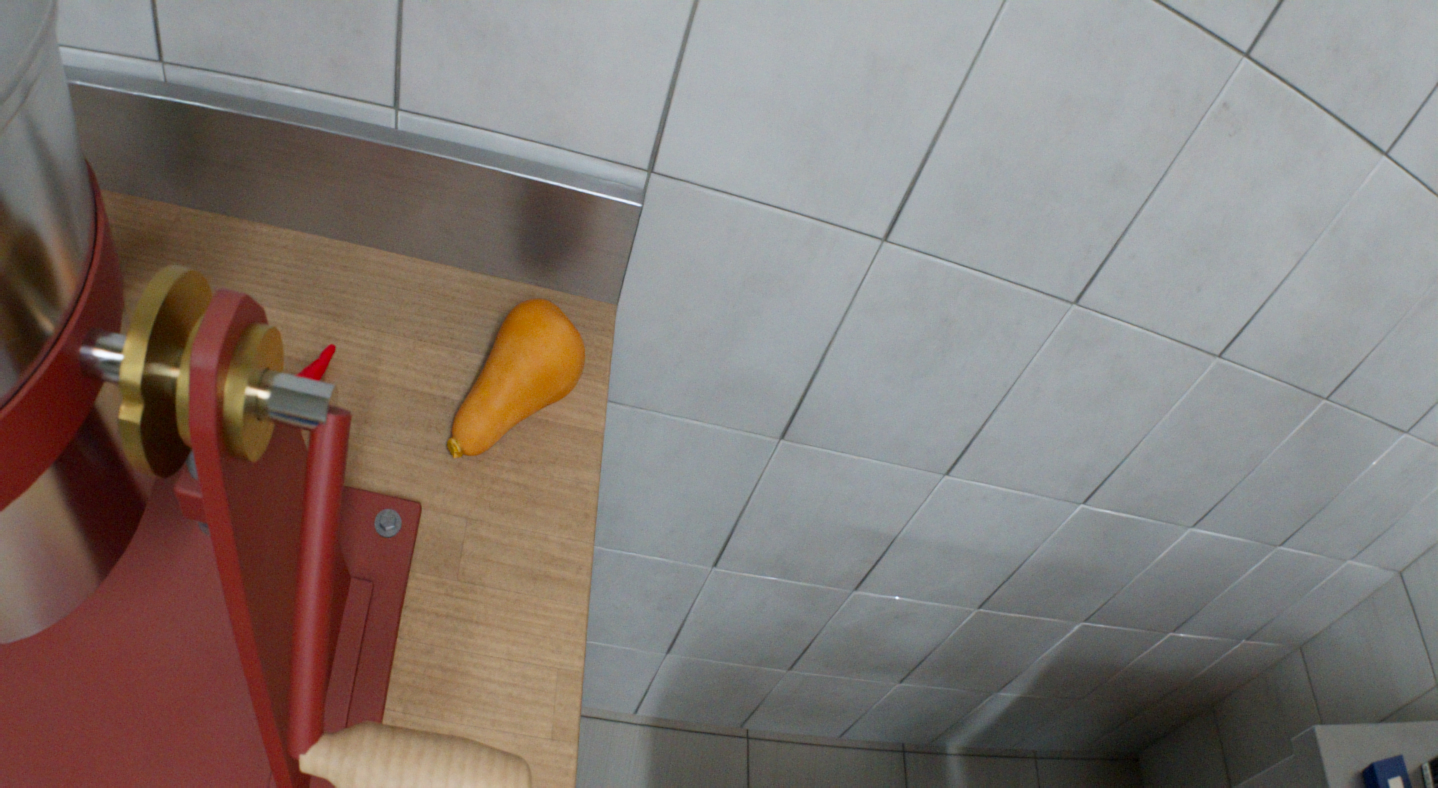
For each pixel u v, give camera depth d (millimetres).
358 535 508
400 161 586
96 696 394
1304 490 953
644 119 591
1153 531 1010
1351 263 672
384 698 462
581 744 1374
